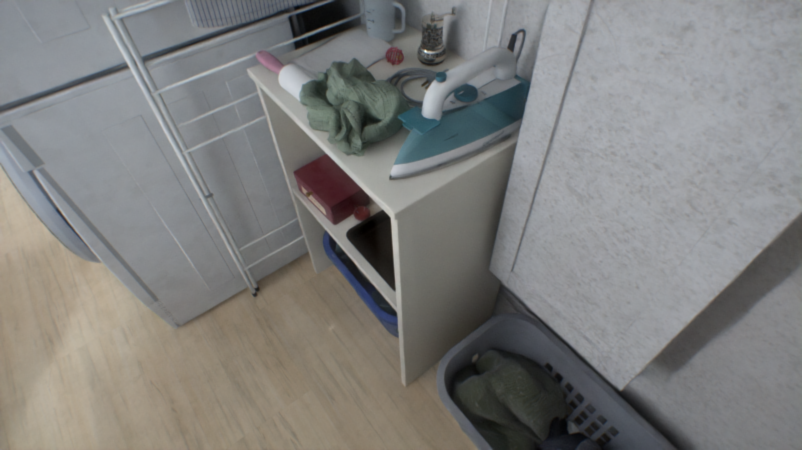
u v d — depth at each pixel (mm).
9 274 1643
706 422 956
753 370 797
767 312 721
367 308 1522
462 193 828
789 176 473
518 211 883
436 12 998
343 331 1472
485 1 870
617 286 776
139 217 1135
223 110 1096
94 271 1642
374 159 803
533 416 1100
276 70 933
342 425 1291
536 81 684
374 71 975
